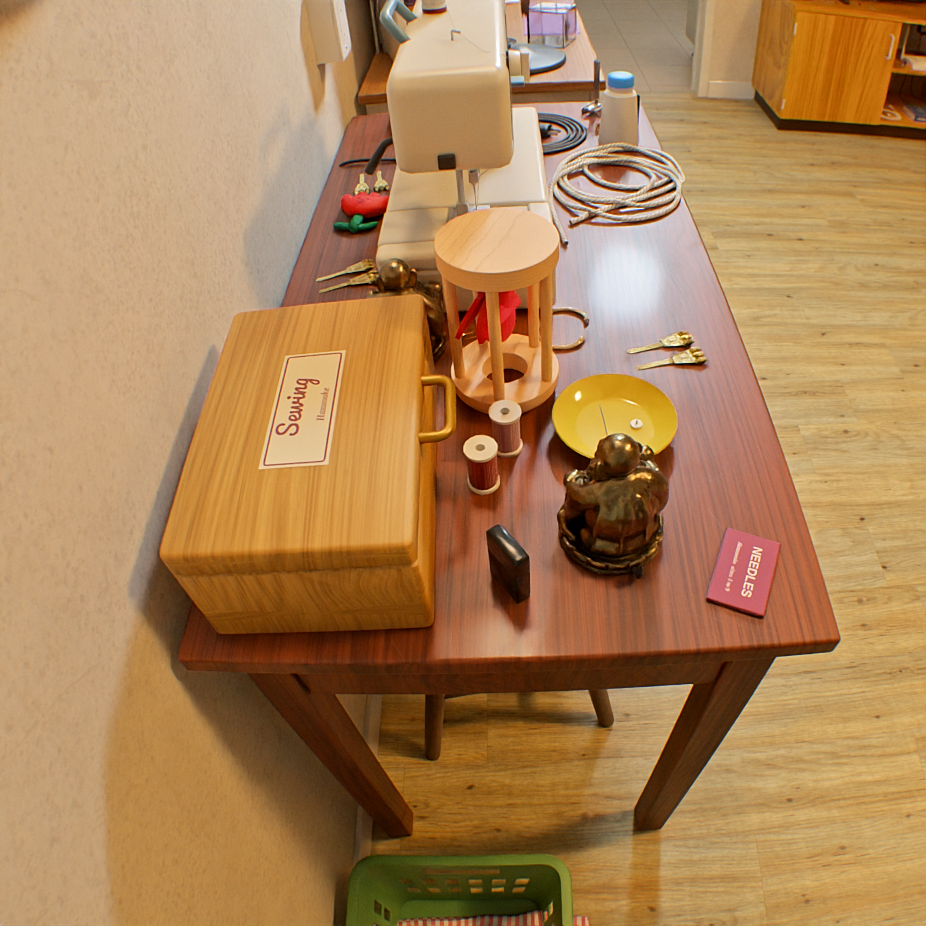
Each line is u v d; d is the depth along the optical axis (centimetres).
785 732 116.4
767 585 51.7
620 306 74.9
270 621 50.6
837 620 129.4
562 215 87.9
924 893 94.9
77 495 41.3
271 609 49.3
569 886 86.2
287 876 72.2
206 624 53.0
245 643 51.8
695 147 260.0
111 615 44.4
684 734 73.6
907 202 230.7
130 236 47.7
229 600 48.2
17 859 31.2
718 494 58.1
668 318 73.2
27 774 33.5
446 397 52.9
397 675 59.5
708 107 287.2
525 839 108.5
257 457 49.0
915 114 259.4
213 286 63.0
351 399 52.1
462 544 56.5
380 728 122.5
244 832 62.4
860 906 95.4
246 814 63.5
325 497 46.3
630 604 52.1
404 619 50.7
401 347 55.6
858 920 94.0
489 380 65.3
